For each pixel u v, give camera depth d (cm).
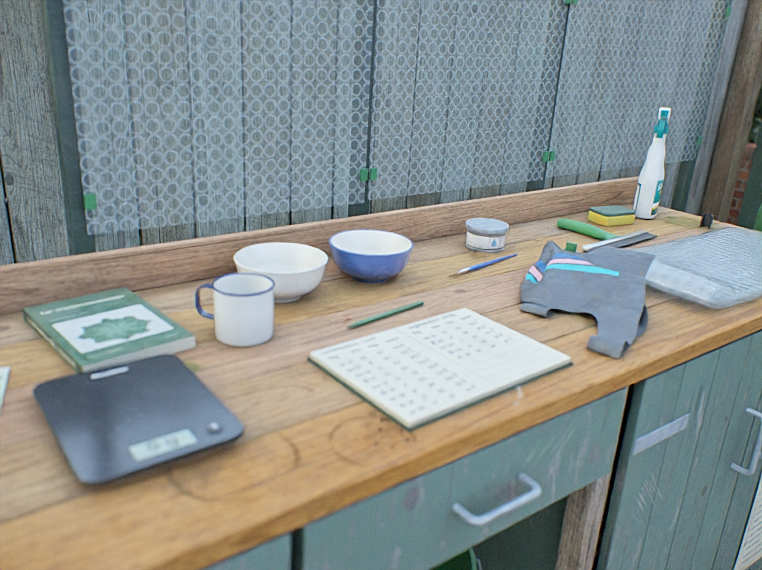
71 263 103.7
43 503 63.1
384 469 70.7
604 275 113.5
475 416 81.0
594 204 178.2
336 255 117.8
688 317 113.3
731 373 116.5
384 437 75.9
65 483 65.9
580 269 115.5
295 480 68.0
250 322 93.4
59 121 103.2
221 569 62.0
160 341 90.9
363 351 92.9
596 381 90.8
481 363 91.4
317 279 108.9
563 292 113.0
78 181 107.4
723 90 326.5
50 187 163.2
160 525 61.2
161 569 57.6
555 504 116.1
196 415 74.8
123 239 177.3
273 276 104.3
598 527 109.2
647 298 120.6
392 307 110.6
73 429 71.2
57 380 80.2
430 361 91.2
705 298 122.1
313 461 71.1
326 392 84.3
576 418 90.9
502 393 86.3
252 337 94.3
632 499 109.1
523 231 156.5
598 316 107.8
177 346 91.9
